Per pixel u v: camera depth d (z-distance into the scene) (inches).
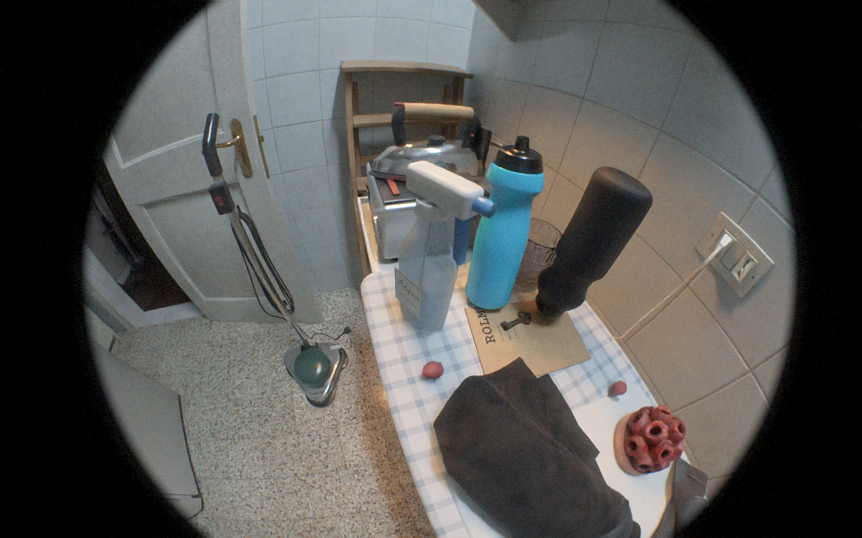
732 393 7.23
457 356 11.87
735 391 7.05
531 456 6.09
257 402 33.94
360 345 46.78
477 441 6.74
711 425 8.20
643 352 14.92
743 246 6.90
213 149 13.37
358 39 22.01
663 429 6.58
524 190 9.51
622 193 7.07
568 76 15.58
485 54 24.59
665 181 11.37
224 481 21.37
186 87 12.51
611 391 10.72
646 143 11.79
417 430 9.04
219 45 11.01
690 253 10.68
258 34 15.80
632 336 15.98
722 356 8.44
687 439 9.83
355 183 32.63
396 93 30.06
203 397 30.70
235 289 37.24
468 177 16.47
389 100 30.56
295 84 23.46
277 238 31.13
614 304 17.61
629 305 16.13
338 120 30.05
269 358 40.80
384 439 34.45
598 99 14.00
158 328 36.68
